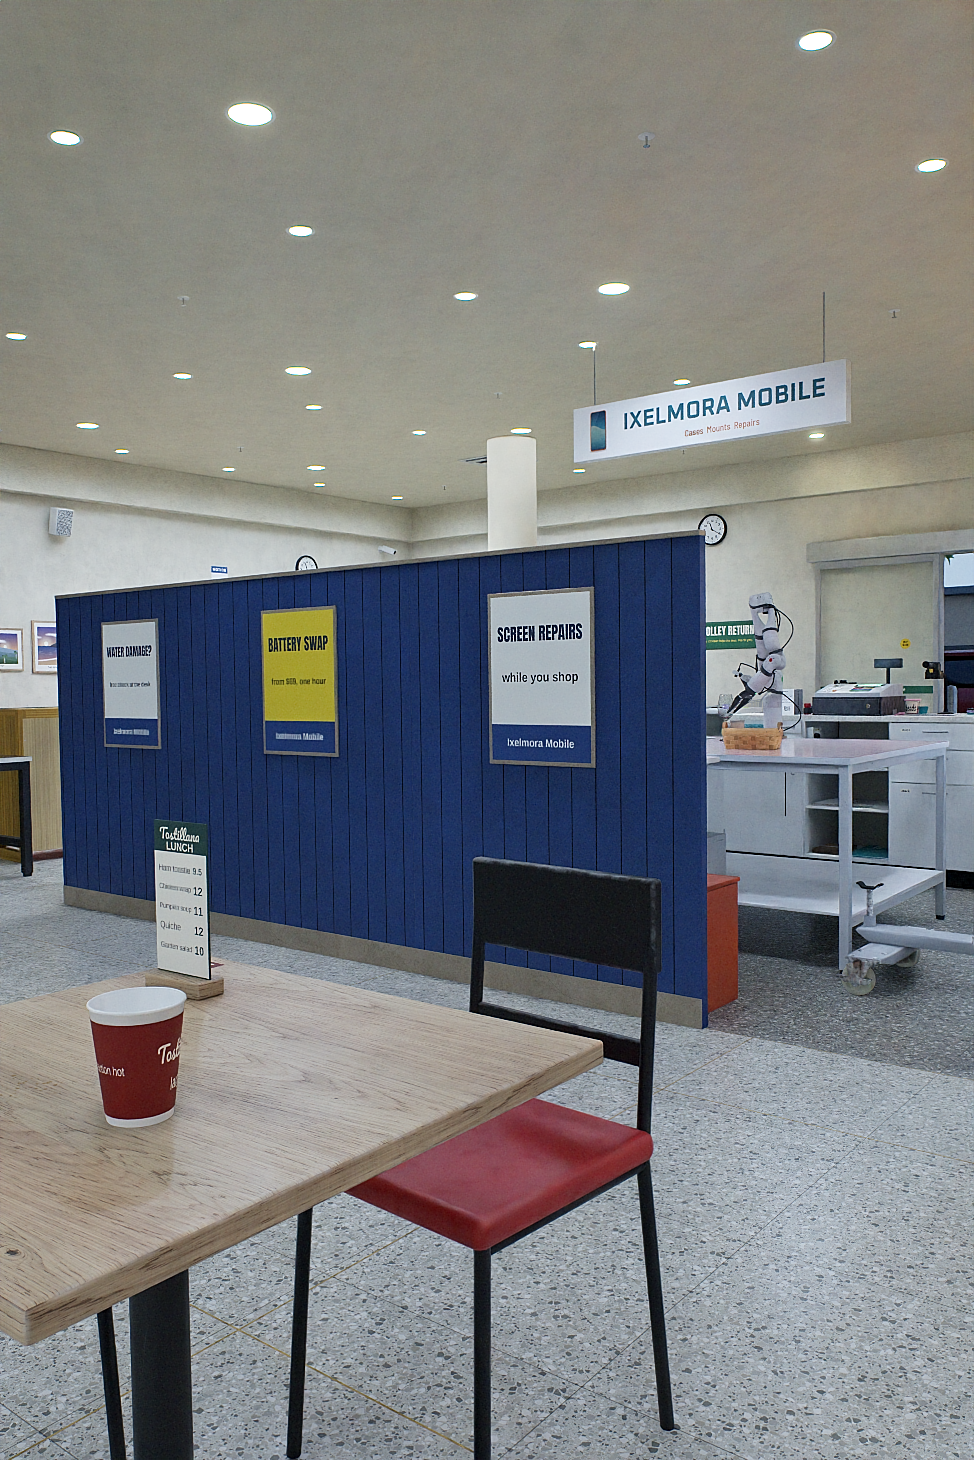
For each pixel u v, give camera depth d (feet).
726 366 27.511
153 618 18.026
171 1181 3.089
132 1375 4.065
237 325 23.848
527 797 13.652
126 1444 5.708
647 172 16.890
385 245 19.586
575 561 13.086
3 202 17.612
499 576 13.768
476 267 20.691
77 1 12.456
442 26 13.041
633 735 12.711
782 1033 12.163
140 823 18.473
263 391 29.273
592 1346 6.499
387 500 47.155
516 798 13.754
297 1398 5.580
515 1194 4.938
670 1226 7.913
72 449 36.101
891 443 36.724
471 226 18.817
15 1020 4.600
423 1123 3.478
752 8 12.766
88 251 19.658
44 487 36.116
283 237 19.169
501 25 13.037
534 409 31.633
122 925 18.100
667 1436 5.715
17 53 13.464
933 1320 6.709
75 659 19.420
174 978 4.947
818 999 13.424
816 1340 6.525
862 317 23.872
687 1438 5.698
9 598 35.759
